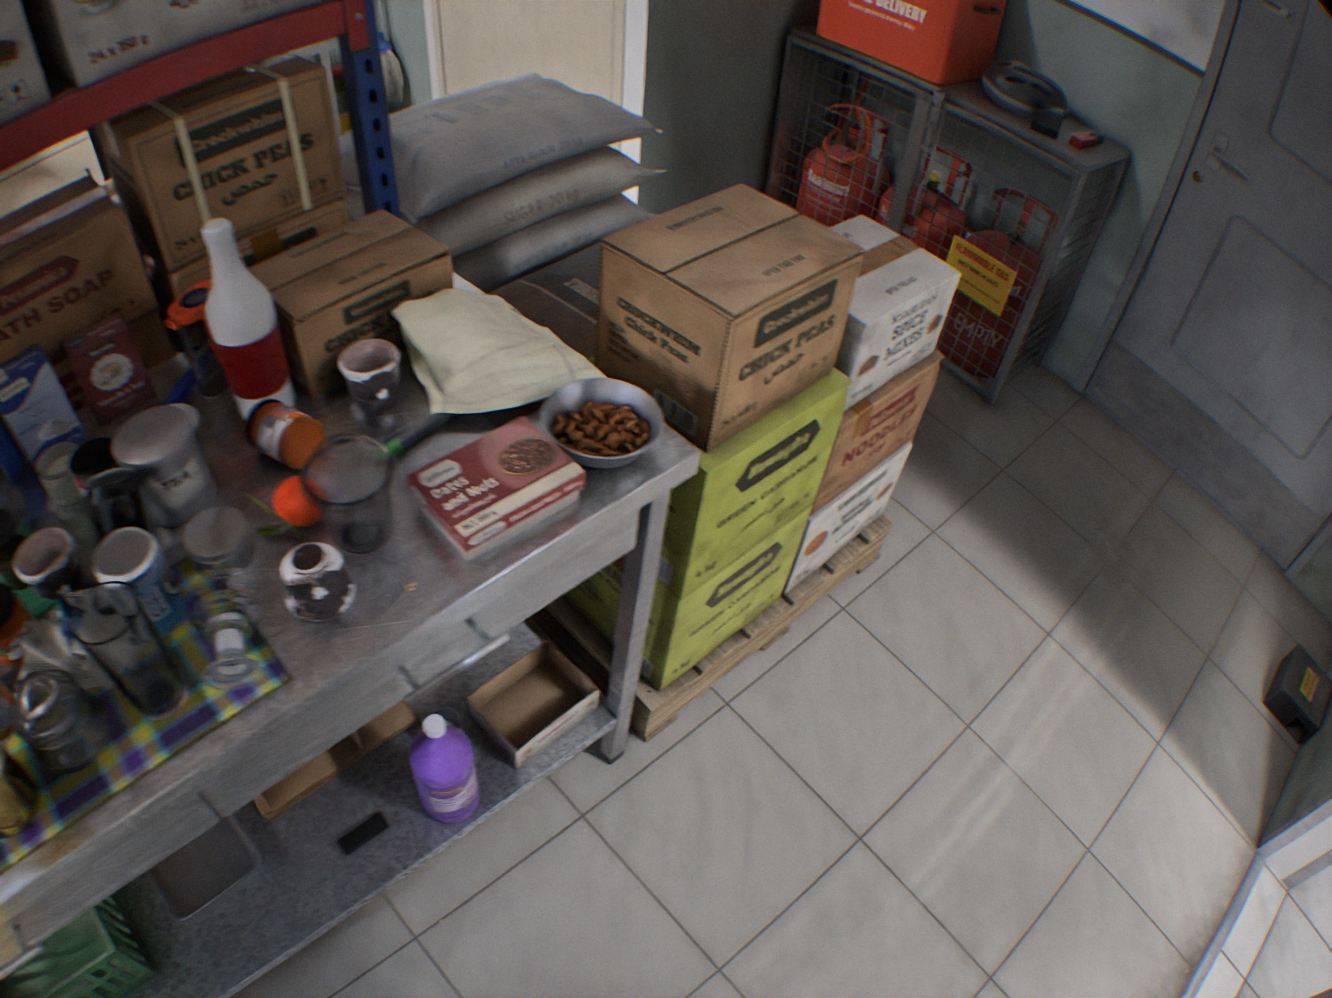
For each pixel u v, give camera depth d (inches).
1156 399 81.42
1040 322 90.61
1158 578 75.37
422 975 59.45
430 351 40.93
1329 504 65.18
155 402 43.18
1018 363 93.94
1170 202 64.76
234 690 33.30
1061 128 65.92
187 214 41.48
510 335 41.63
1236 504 77.84
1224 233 60.92
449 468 36.54
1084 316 84.30
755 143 91.63
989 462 84.24
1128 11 53.30
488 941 60.63
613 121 60.86
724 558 54.38
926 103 70.44
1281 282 57.80
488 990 58.72
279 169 42.72
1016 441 86.10
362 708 38.67
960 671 70.57
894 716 68.59
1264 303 61.23
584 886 62.52
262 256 46.40
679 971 58.76
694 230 41.56
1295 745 63.69
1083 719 67.27
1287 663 65.70
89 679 33.72
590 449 38.37
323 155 43.75
